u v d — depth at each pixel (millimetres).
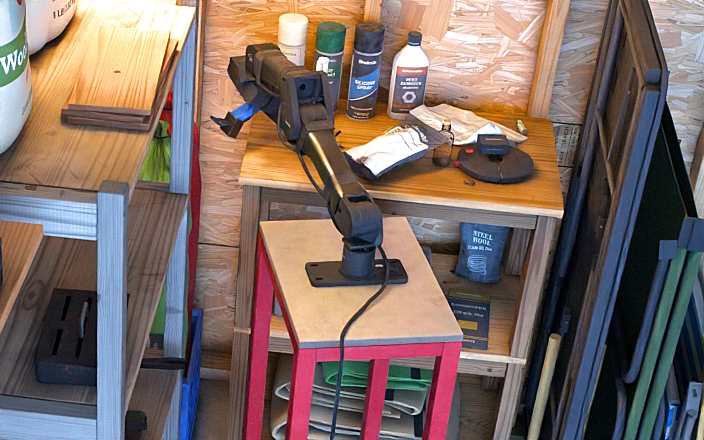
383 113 3400
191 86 2721
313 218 3754
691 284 2854
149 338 3437
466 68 3468
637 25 2865
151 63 2355
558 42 3309
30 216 2068
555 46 3316
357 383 3517
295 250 2889
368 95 3325
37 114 2257
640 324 3117
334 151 2836
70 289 2479
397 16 3416
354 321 2696
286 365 3614
